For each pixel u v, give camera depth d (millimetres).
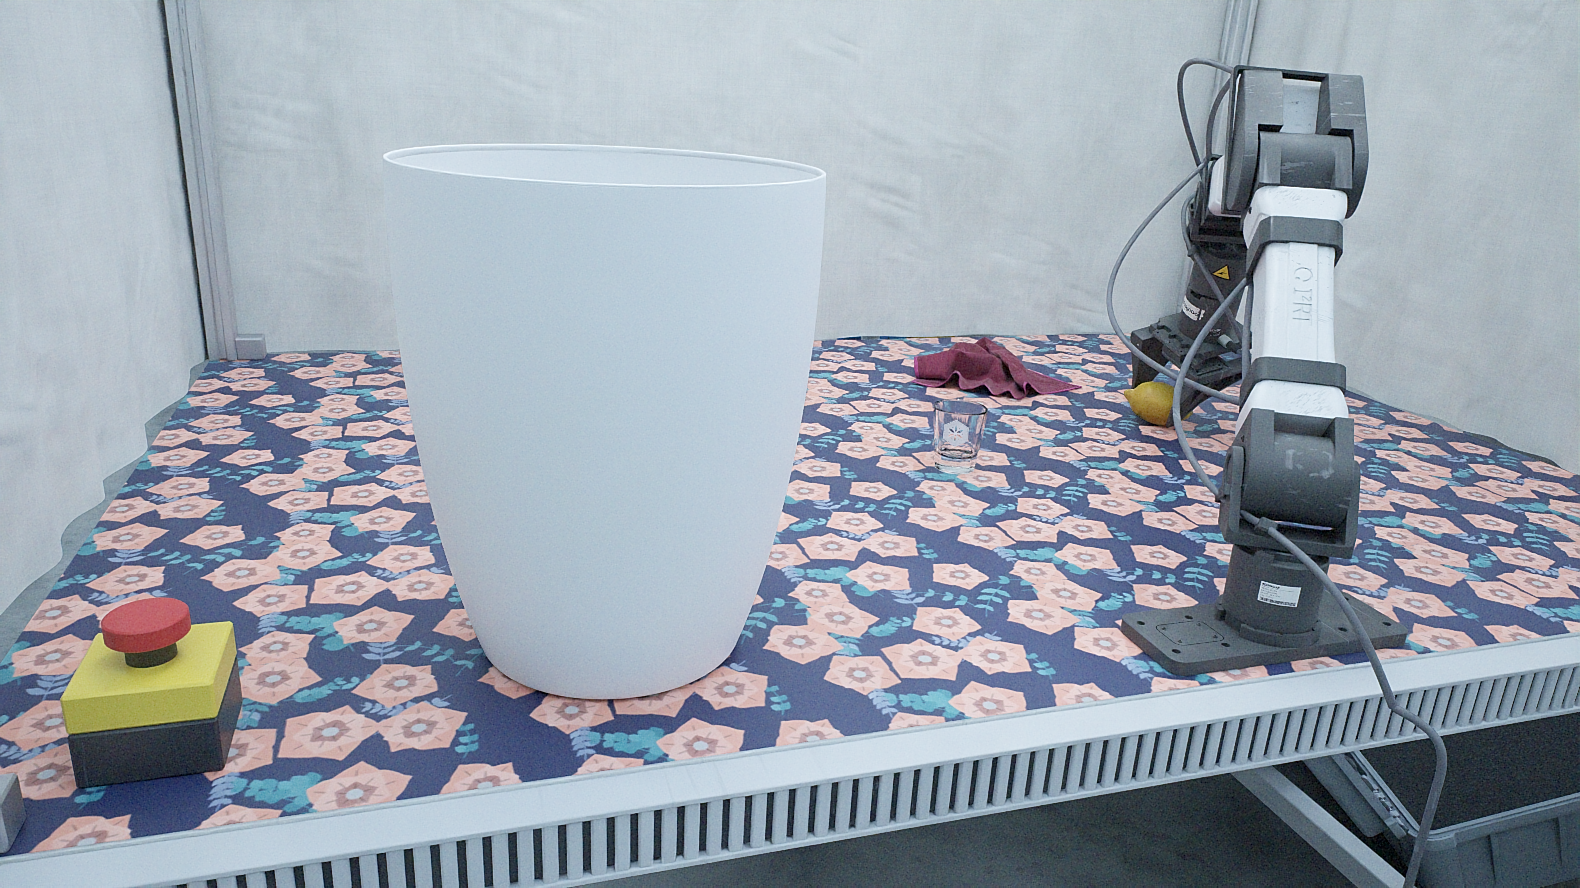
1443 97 1305
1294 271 795
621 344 541
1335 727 719
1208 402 1360
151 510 885
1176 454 1159
